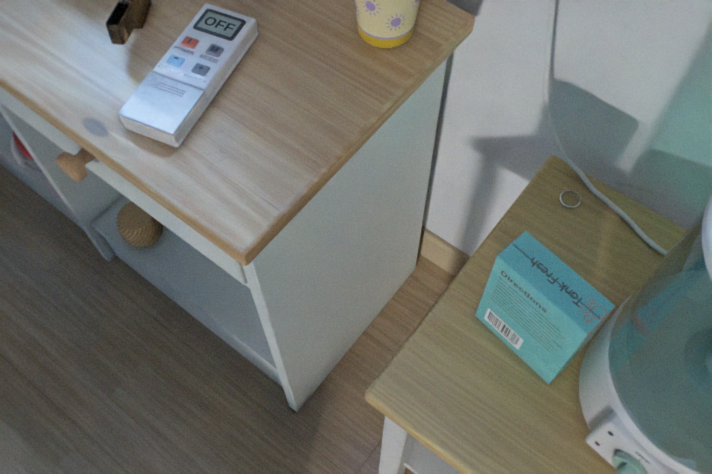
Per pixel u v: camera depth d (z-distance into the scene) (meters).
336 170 0.594
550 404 0.597
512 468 0.570
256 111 0.608
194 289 1.008
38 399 1.045
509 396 0.600
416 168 0.849
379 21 0.613
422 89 0.715
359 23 0.635
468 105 0.823
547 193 0.707
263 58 0.640
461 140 0.883
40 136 0.888
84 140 0.594
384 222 0.863
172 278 1.017
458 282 0.656
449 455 0.576
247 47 0.640
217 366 1.071
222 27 0.630
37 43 0.650
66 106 0.611
